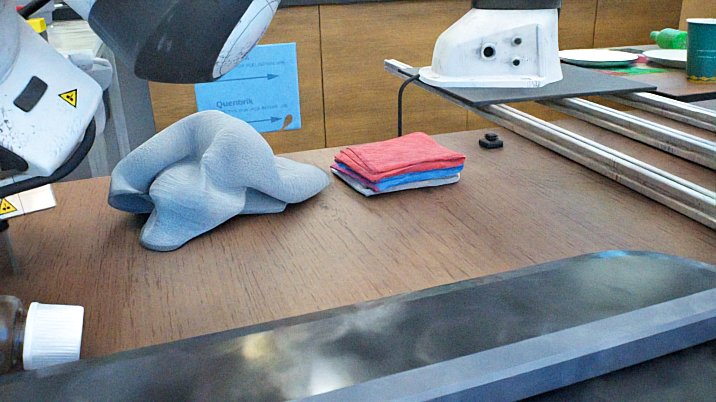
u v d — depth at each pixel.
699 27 1.142
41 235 0.456
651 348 0.238
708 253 0.398
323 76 2.447
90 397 0.232
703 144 0.571
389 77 2.548
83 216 0.491
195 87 2.286
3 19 0.270
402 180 0.512
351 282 0.376
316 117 2.500
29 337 0.274
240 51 0.287
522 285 0.307
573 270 0.320
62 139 0.312
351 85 2.502
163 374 0.245
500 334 0.267
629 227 0.442
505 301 0.293
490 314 0.282
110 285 0.379
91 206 0.512
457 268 0.390
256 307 0.351
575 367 0.225
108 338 0.323
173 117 2.298
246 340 0.267
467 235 0.437
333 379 0.240
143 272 0.395
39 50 0.312
